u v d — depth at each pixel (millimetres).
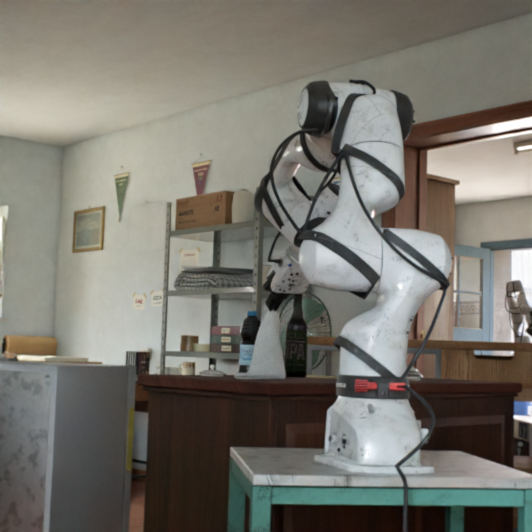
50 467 2708
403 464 1441
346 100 1664
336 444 1536
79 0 4445
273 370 2266
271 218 2107
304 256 1561
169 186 6547
